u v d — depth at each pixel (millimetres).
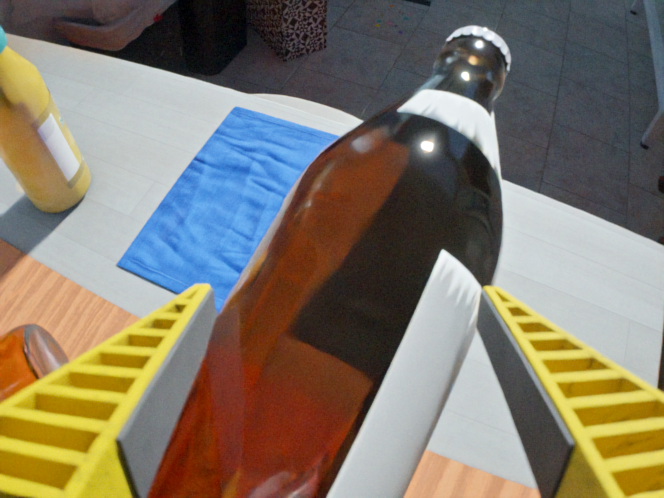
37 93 317
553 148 1725
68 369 86
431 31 2099
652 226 1547
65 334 344
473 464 303
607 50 2119
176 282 371
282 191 419
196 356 111
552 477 72
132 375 86
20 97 302
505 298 118
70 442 72
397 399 109
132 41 1354
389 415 107
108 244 389
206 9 1616
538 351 99
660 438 67
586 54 2081
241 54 1974
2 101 294
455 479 297
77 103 483
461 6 2235
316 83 1874
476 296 127
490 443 311
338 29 2081
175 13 1493
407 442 111
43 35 1422
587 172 1668
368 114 1785
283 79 1886
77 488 57
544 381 83
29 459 63
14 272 371
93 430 70
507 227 406
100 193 418
